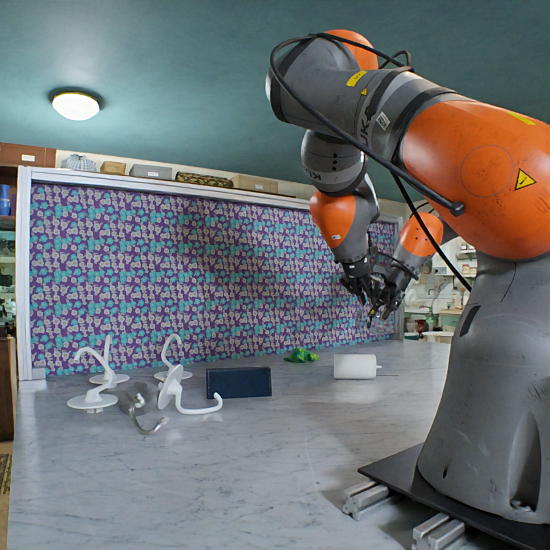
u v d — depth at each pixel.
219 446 0.669
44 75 1.999
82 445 0.652
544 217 0.348
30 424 0.743
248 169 3.972
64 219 1.216
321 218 0.954
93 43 1.751
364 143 0.576
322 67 0.593
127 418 0.810
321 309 1.800
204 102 2.460
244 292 1.583
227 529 0.419
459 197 0.391
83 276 1.252
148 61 1.947
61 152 3.214
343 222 0.947
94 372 1.268
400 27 1.660
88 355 1.260
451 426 0.435
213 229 1.508
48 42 1.708
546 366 0.369
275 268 1.663
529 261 0.443
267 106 2.537
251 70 2.077
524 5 1.437
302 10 1.569
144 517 0.439
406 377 1.171
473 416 0.409
